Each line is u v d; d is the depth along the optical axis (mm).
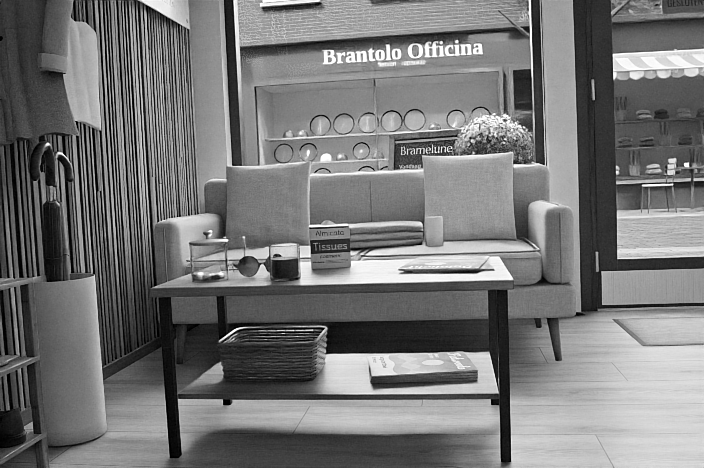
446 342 3013
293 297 2692
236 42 3780
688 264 3460
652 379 2324
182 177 3527
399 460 1752
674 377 2332
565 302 2554
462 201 3024
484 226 3002
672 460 1659
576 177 3499
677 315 3331
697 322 3129
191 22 3709
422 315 2629
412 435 1923
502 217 3003
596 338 2950
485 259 1982
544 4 3457
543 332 3115
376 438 1913
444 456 1764
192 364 2819
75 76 2380
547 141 3538
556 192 3517
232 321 2736
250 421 2097
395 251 2725
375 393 1769
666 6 3379
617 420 1955
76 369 1939
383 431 1965
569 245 2542
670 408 2028
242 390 1845
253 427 2043
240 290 1750
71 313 1927
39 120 1637
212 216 3192
